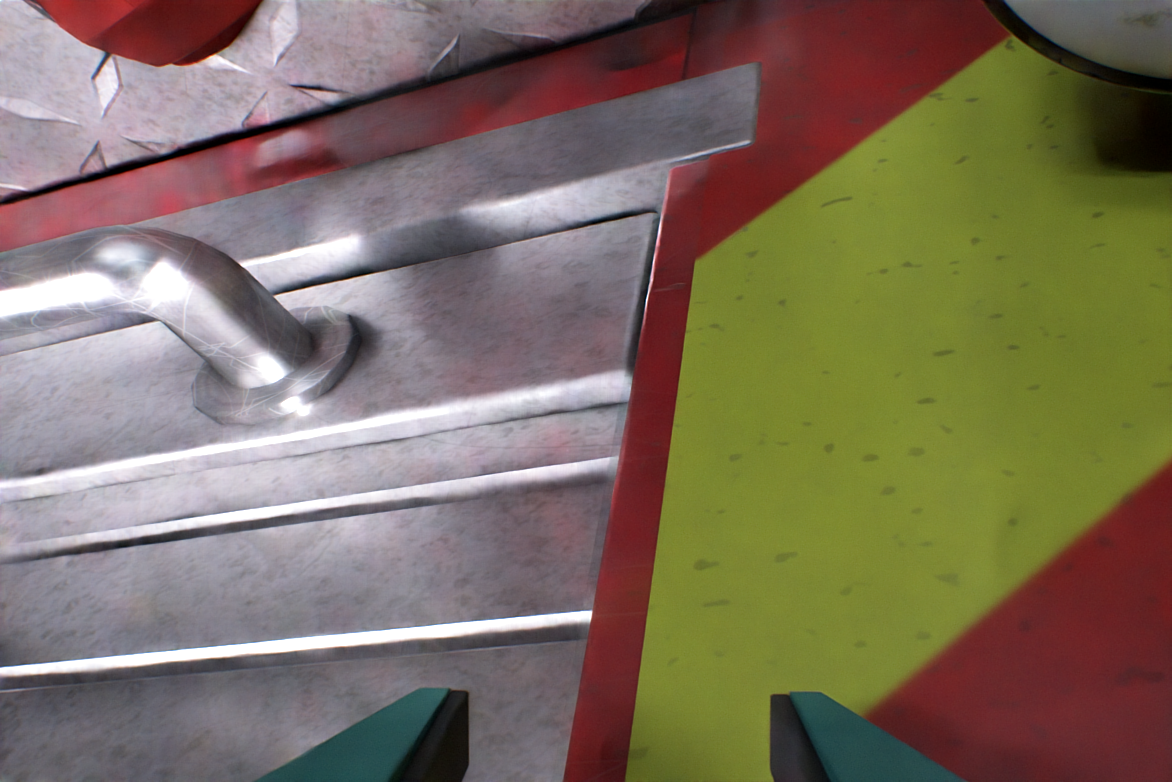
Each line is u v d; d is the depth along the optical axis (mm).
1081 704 153
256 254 322
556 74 337
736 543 193
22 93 382
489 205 297
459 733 136
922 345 208
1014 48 262
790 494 196
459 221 301
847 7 302
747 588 185
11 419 329
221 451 285
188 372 312
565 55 343
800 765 116
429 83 388
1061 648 159
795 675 171
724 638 180
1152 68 182
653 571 195
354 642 237
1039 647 161
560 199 292
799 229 245
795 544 188
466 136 330
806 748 121
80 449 305
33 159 404
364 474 271
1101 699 153
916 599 173
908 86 266
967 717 157
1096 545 168
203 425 292
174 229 353
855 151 257
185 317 270
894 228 234
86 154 399
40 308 273
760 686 172
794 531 190
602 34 367
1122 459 177
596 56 336
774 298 232
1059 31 179
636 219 286
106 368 330
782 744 130
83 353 341
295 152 365
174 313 269
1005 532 175
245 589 257
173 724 237
